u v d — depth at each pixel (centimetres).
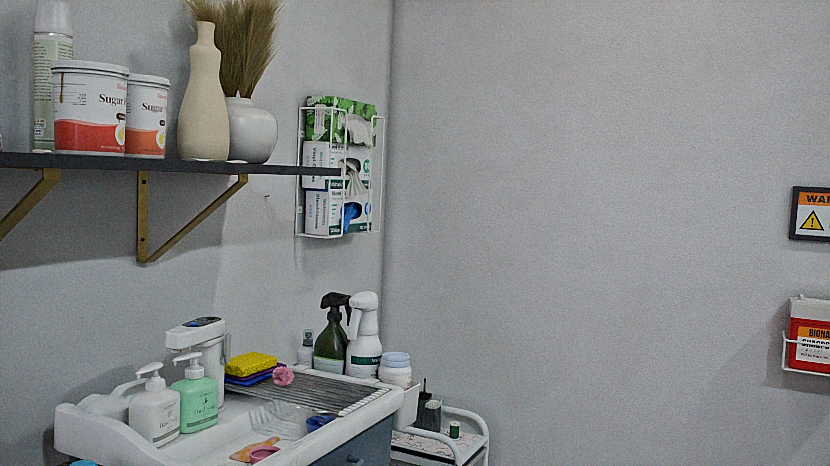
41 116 112.1
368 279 228.6
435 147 225.6
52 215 123.4
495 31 214.7
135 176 139.3
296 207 188.5
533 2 209.0
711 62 188.7
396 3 228.9
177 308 152.4
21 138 117.1
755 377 188.2
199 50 129.1
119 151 104.7
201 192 156.3
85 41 126.7
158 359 148.6
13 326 118.4
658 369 199.1
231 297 168.2
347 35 205.7
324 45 195.4
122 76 103.5
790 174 182.0
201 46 129.3
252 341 176.7
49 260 123.6
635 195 199.2
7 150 115.1
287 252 187.2
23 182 118.0
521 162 213.4
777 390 186.1
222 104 132.9
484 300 221.1
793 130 181.1
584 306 207.4
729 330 190.4
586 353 207.9
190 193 153.2
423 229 229.1
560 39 206.1
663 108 194.7
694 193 192.4
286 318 189.1
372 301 151.1
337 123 186.5
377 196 229.7
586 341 207.7
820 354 170.9
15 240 117.6
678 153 193.6
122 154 105.8
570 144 206.5
